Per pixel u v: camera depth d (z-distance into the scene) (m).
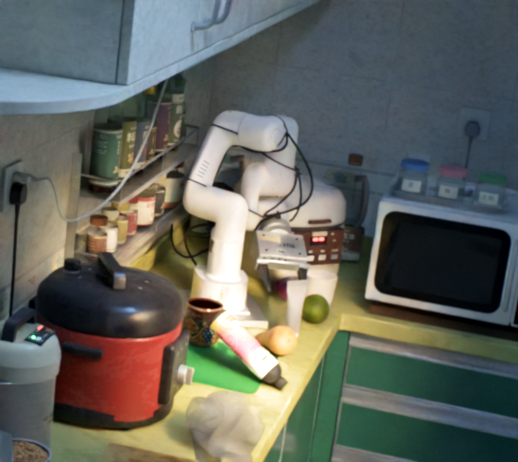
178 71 2.426
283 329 3.200
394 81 3.943
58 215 3.026
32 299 2.832
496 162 3.898
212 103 4.136
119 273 2.742
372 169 4.021
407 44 3.907
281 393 3.019
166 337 2.743
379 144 3.998
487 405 3.505
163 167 3.360
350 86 3.988
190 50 2.478
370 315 3.556
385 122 3.978
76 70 2.179
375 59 3.947
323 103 4.025
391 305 3.567
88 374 2.724
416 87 3.926
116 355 2.705
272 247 3.459
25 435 2.487
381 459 3.632
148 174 3.283
